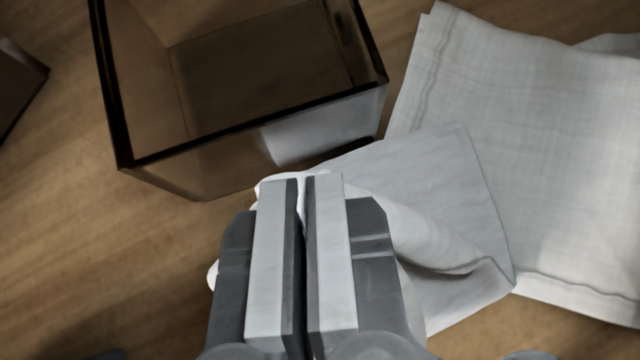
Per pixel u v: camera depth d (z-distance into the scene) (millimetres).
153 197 205
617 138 172
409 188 183
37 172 210
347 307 64
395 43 211
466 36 203
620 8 210
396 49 210
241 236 84
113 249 203
